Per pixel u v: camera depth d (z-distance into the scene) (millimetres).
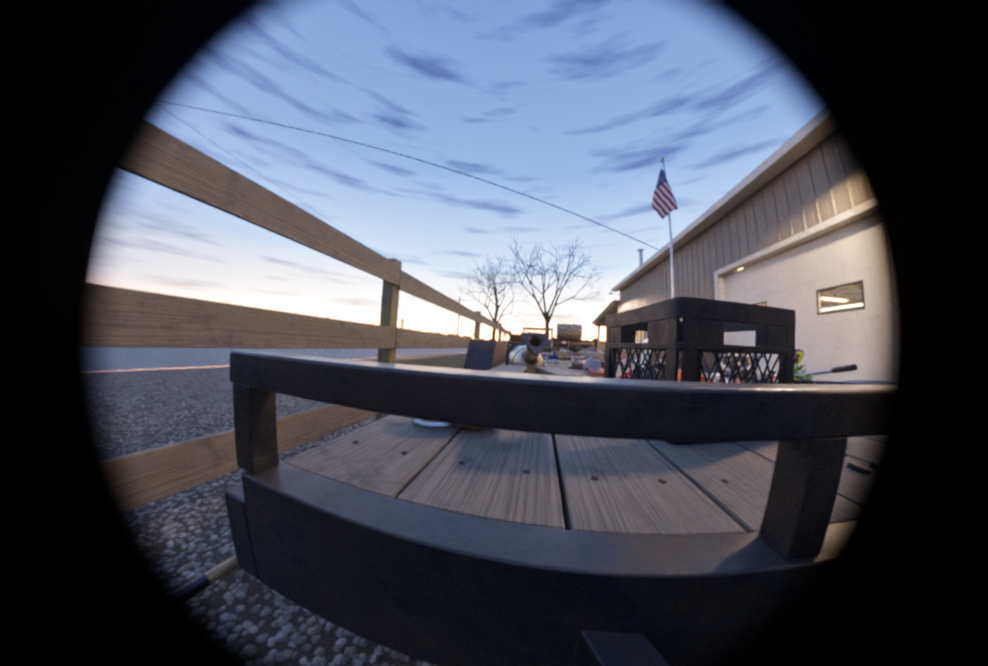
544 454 380
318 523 204
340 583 199
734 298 4064
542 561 167
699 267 5012
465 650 171
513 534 198
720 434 144
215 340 570
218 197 530
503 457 365
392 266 1470
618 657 126
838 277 2054
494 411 177
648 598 144
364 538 192
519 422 173
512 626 164
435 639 177
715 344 397
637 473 312
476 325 3933
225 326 597
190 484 478
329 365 208
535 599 161
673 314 419
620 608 147
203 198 492
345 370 204
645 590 145
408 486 269
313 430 934
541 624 159
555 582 159
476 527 206
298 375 216
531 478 304
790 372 391
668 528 197
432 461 339
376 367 199
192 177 453
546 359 3665
